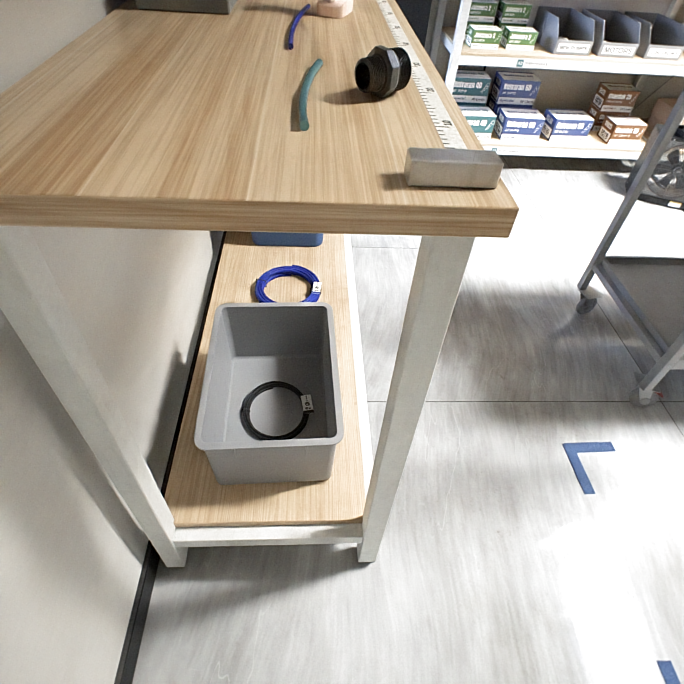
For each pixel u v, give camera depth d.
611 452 1.214
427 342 0.490
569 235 1.952
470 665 0.869
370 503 0.783
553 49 1.986
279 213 0.349
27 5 0.522
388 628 0.904
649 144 2.111
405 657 0.872
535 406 1.306
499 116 2.282
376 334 1.472
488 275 1.724
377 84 0.484
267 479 0.913
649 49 1.995
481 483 1.131
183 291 1.177
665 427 1.281
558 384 1.369
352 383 1.122
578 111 2.297
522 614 0.935
